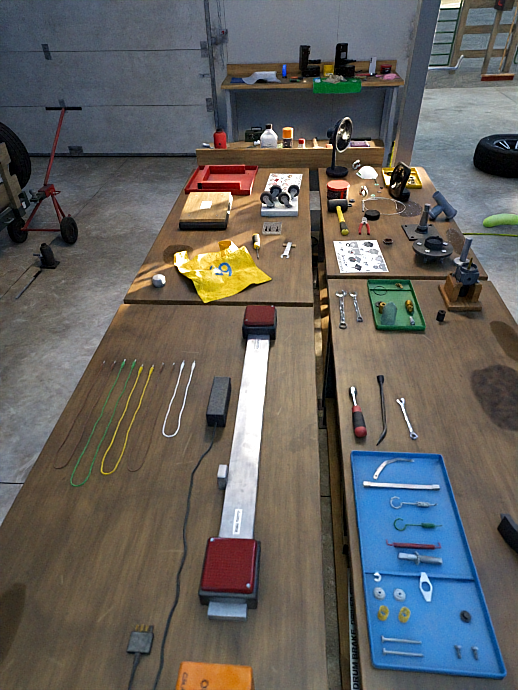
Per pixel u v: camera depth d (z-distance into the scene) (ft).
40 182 16.930
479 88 26.843
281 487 3.590
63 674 2.689
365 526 3.314
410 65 8.250
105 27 16.056
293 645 2.761
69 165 18.348
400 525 3.313
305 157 9.315
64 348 9.394
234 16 15.734
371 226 7.123
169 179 16.854
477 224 13.246
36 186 16.622
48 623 2.898
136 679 2.657
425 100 25.077
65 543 3.294
